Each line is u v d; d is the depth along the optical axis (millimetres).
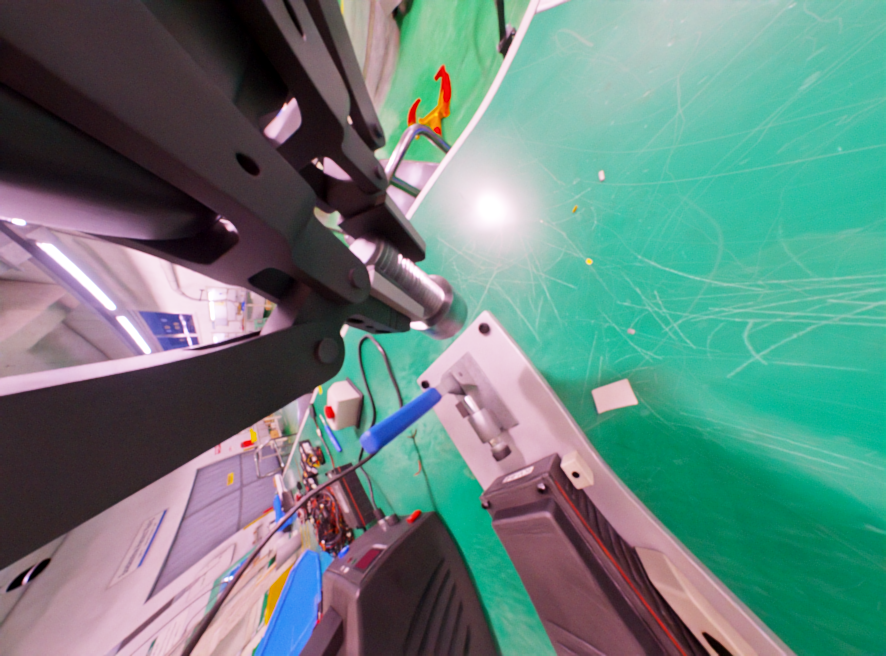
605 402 129
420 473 263
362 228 75
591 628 93
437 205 241
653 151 111
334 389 345
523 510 118
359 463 211
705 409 99
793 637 97
